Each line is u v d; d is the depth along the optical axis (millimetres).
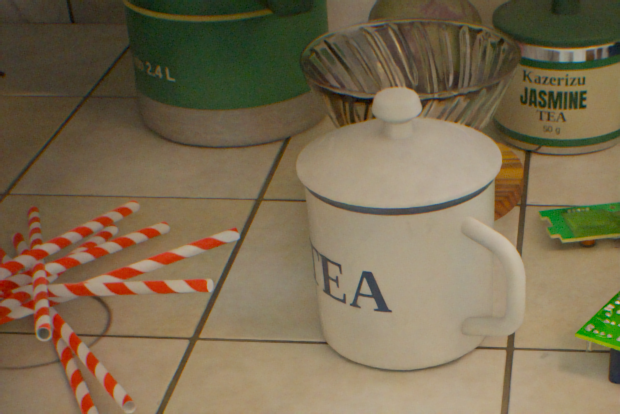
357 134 551
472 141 553
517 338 596
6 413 556
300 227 693
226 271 657
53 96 860
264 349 593
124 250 676
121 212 663
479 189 535
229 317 618
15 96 859
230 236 627
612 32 724
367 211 525
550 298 625
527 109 748
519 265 527
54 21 990
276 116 774
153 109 782
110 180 747
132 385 571
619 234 658
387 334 559
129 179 747
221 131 770
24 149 787
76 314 623
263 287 641
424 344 563
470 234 535
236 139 774
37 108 840
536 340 594
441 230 533
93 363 563
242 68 750
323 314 579
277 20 744
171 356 590
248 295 635
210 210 712
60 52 929
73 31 966
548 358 581
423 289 546
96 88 867
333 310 568
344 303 559
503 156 712
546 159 756
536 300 623
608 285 634
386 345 563
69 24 979
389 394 560
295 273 652
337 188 527
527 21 738
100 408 557
